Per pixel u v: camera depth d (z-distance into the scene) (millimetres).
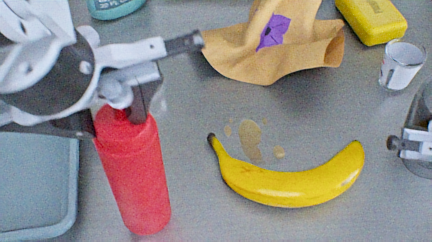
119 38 679
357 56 651
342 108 597
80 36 259
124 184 410
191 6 719
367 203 517
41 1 198
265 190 494
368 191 526
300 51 580
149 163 397
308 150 560
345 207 515
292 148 562
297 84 622
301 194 490
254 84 623
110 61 273
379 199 520
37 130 327
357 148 531
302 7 634
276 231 499
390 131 575
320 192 492
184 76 633
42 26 206
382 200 519
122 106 291
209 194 526
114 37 680
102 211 516
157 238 496
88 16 708
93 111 599
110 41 675
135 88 301
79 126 353
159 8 717
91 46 277
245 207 516
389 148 385
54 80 236
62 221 477
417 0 720
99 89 295
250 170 508
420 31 679
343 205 516
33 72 220
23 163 550
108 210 516
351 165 510
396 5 714
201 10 713
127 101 290
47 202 520
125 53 277
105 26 694
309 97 608
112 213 514
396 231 497
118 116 367
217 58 612
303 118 588
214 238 495
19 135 575
